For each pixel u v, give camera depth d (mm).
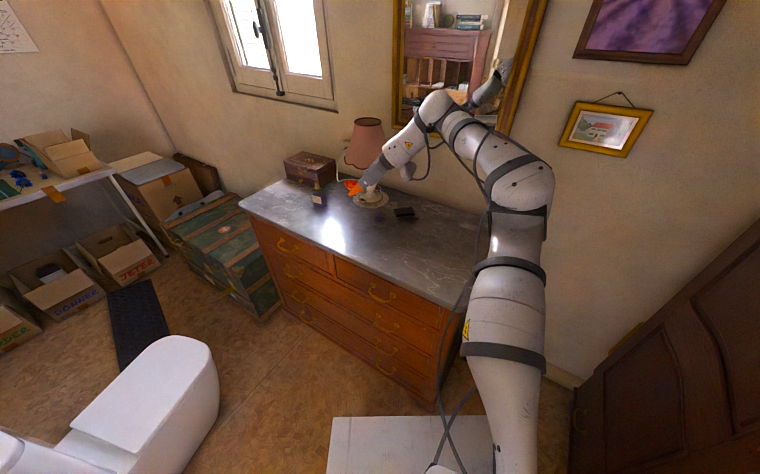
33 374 1453
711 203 743
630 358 938
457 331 969
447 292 817
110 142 2070
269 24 1217
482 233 1037
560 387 1418
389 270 885
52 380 1430
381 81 1057
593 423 1002
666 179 766
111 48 1911
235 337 1625
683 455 596
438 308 849
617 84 714
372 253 947
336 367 1491
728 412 543
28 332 1591
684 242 823
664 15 609
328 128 1334
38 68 1683
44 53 1683
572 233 985
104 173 1648
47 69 1713
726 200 724
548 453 1204
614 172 821
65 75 1781
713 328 664
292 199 1218
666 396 714
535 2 698
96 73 1892
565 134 823
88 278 1720
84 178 1583
